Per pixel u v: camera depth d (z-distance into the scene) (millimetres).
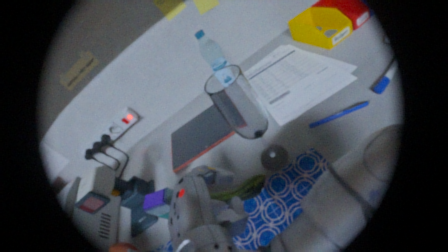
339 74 363
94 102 552
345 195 95
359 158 105
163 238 328
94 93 537
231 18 565
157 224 361
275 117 386
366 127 261
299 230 105
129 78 555
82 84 507
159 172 482
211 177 243
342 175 106
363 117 275
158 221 365
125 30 476
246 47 641
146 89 596
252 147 368
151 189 433
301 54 488
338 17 436
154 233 347
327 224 91
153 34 511
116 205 458
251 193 270
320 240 90
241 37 613
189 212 153
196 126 520
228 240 127
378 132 108
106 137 579
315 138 304
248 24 595
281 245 106
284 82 448
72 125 561
